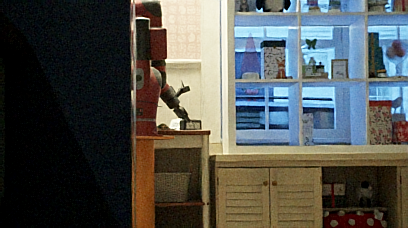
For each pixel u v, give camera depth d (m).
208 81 4.937
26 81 1.265
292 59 4.802
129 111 1.272
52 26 1.272
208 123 4.923
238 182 4.490
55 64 1.269
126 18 1.280
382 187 4.859
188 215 4.899
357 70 4.799
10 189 1.254
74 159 1.263
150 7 4.426
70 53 1.272
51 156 1.261
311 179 4.516
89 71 1.272
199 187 4.864
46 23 1.272
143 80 4.218
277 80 4.588
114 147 1.268
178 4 4.970
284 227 4.495
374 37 4.875
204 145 4.490
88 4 1.278
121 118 1.271
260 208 4.498
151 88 4.230
